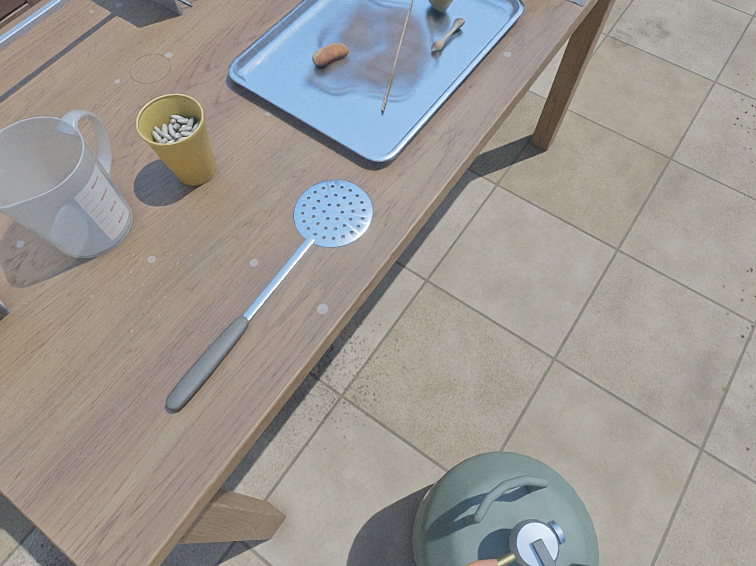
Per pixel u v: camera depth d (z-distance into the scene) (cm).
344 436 131.1
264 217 69.2
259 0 87.2
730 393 135.2
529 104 177.2
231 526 83.9
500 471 88.0
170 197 70.6
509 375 137.5
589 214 158.5
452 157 73.2
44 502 54.5
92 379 60.0
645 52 187.3
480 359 139.4
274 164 72.8
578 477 126.7
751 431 131.1
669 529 121.8
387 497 125.0
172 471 55.7
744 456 128.6
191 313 63.4
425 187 71.1
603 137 171.0
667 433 131.0
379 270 66.0
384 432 131.5
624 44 189.1
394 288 148.3
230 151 73.8
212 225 68.7
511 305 146.0
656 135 171.3
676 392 135.4
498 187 162.8
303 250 66.6
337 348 140.9
